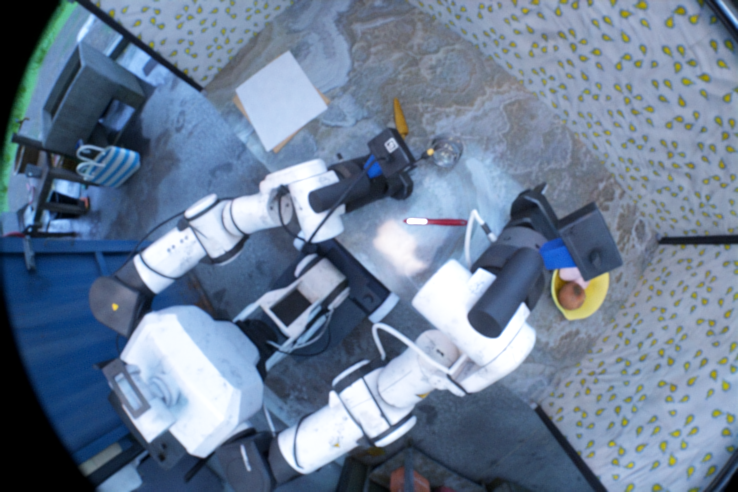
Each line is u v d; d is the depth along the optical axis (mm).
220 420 332
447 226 748
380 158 392
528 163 758
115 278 346
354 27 786
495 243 326
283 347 732
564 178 756
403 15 789
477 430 1481
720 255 462
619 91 508
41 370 310
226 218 474
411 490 1006
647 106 469
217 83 777
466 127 764
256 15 721
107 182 1432
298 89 768
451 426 1485
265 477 306
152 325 350
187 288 1418
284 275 1373
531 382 721
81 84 956
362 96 770
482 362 251
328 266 981
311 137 763
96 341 635
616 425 439
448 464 1464
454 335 260
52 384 329
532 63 666
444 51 779
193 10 518
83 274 721
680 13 248
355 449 1472
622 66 448
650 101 452
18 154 796
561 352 726
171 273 434
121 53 1668
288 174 403
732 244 434
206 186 1573
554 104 736
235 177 1576
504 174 756
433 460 1377
